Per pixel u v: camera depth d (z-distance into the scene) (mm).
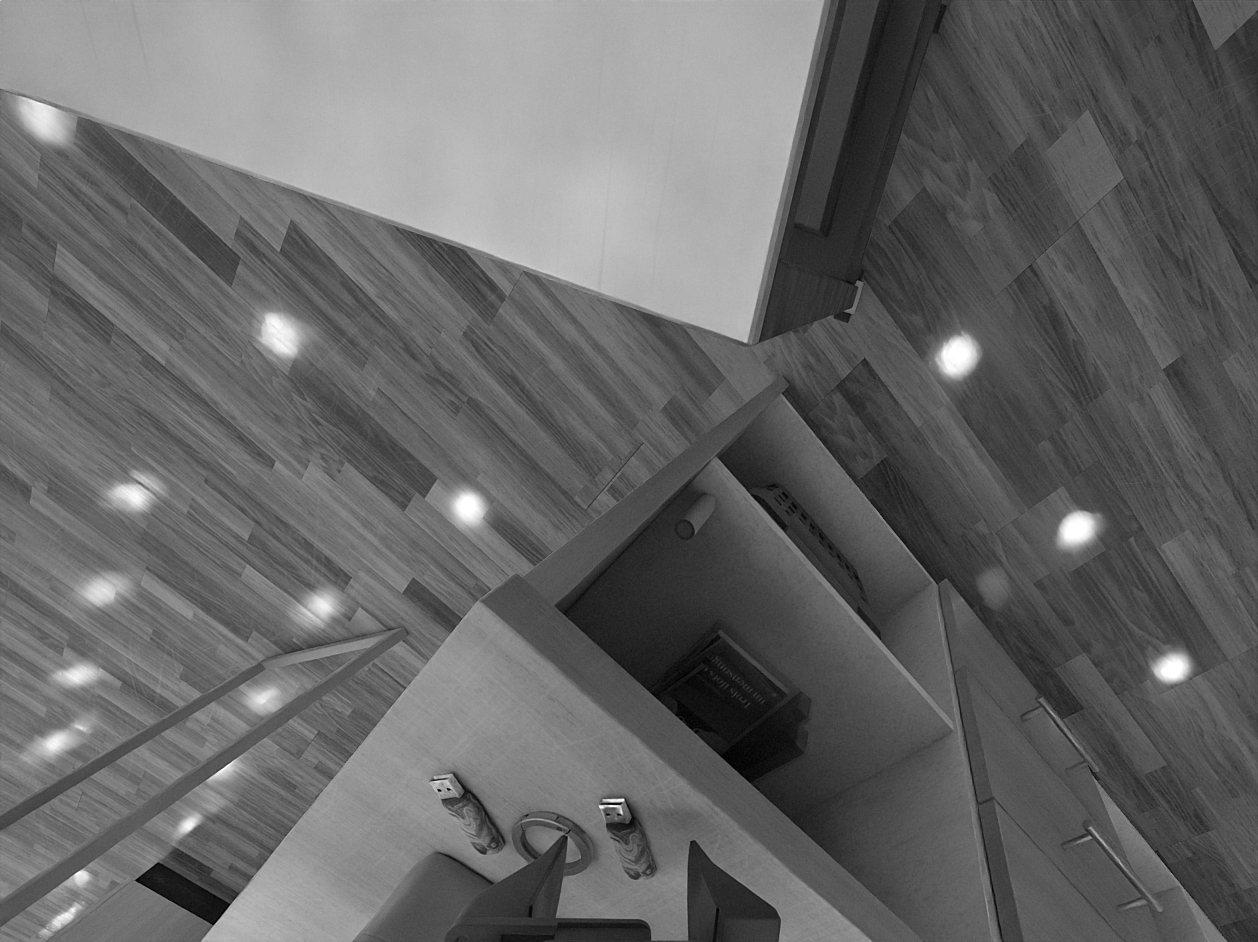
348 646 1466
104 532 1434
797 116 172
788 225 209
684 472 485
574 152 186
